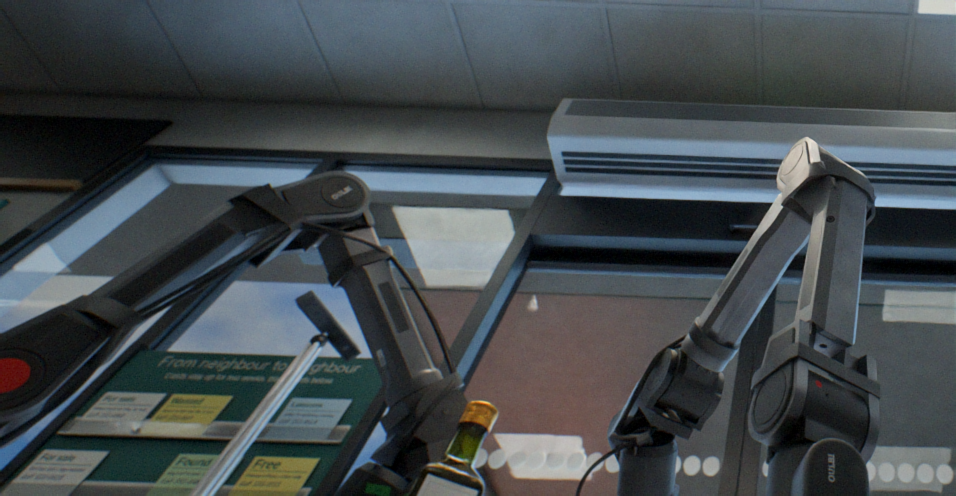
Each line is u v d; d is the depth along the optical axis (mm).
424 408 694
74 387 507
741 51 2663
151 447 1535
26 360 504
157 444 1541
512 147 2620
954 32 2604
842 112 2394
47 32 2650
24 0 2572
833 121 2345
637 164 2330
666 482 690
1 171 2371
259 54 2697
